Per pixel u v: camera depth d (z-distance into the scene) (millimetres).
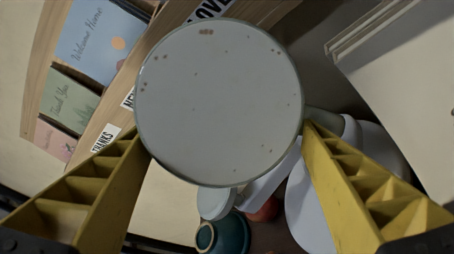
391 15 120
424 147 163
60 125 394
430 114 143
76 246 54
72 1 233
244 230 559
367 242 60
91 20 244
